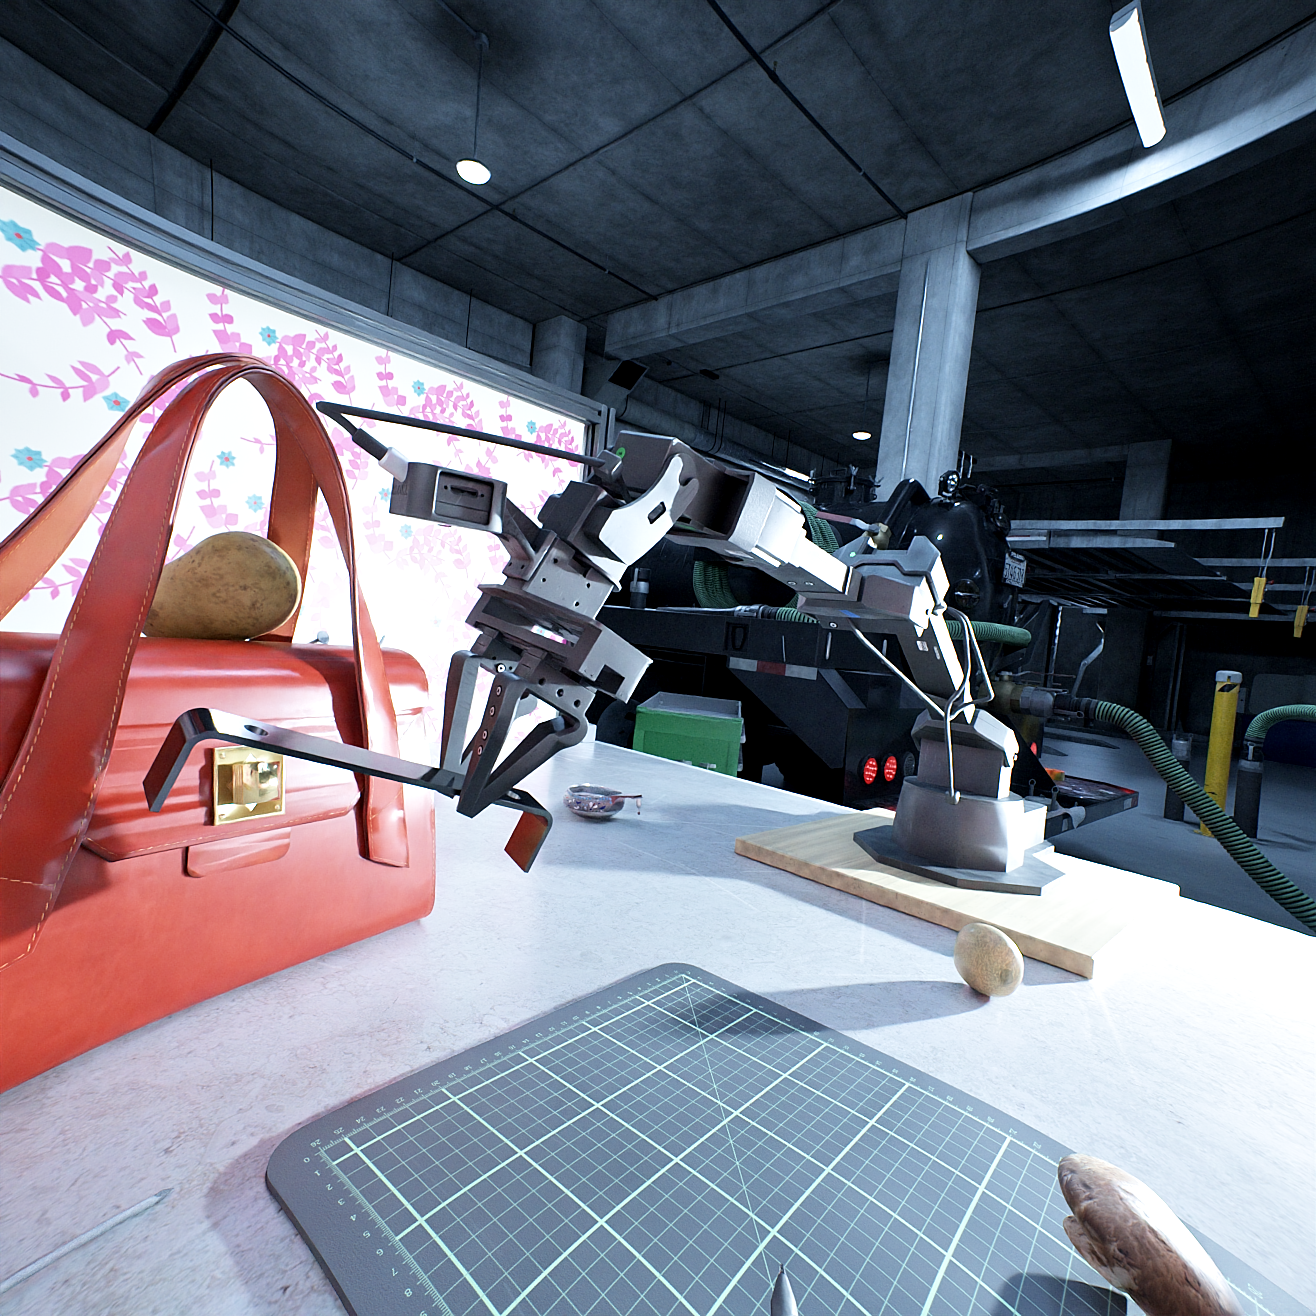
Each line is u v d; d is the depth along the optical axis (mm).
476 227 8625
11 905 351
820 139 6571
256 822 441
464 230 8722
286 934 472
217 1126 354
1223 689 5499
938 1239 331
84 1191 330
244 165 8086
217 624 474
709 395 13594
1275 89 5896
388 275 9645
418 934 564
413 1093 378
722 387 13122
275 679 459
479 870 715
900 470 7399
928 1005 538
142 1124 357
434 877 576
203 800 416
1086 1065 489
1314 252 8205
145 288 1008
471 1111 369
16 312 934
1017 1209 356
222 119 7461
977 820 802
